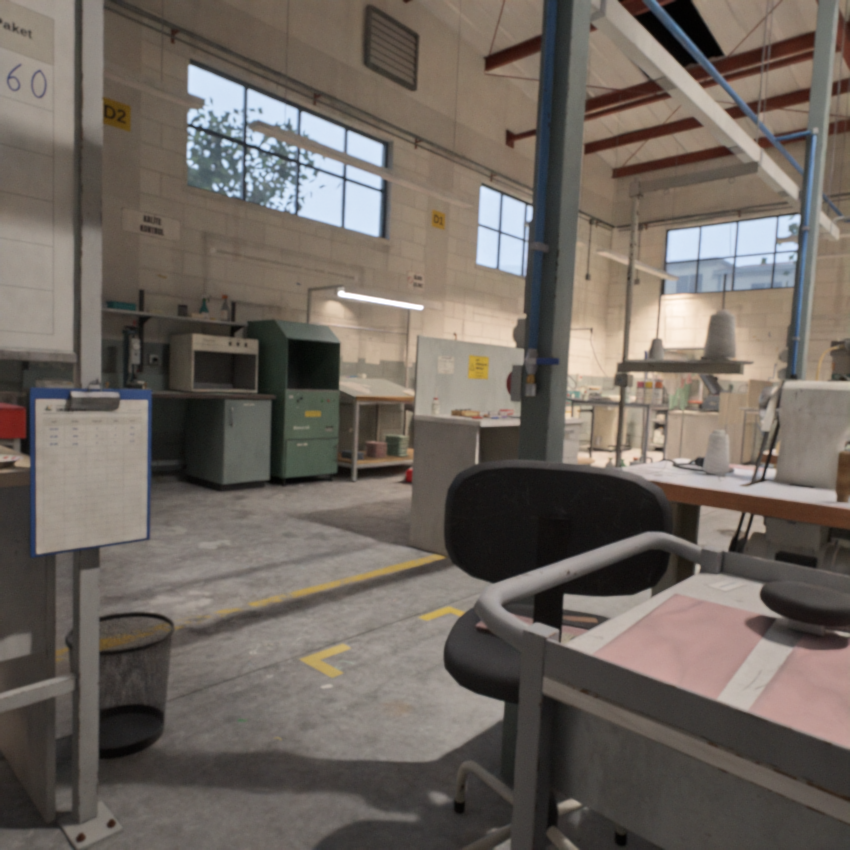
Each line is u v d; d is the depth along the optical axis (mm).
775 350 9213
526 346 1478
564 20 1390
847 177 8557
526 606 1361
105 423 1278
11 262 1166
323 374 5998
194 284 5495
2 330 1164
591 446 5772
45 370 4708
